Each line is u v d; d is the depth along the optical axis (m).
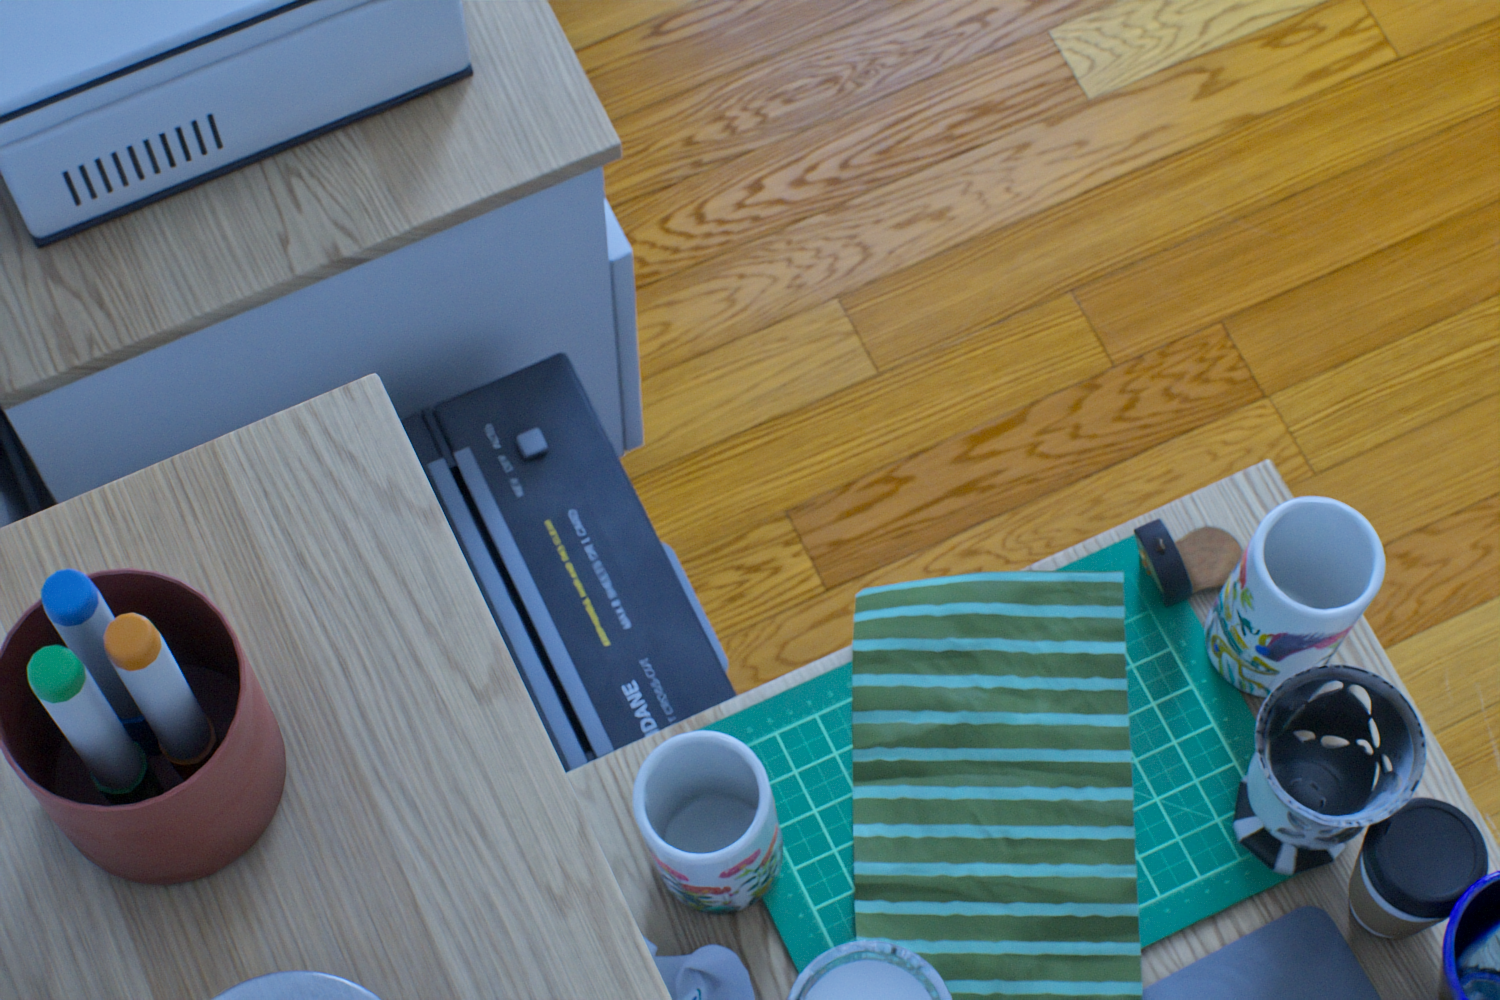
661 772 1.523
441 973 0.860
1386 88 2.650
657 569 2.009
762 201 2.601
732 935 1.597
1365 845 1.520
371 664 0.896
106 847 0.828
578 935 0.864
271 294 1.909
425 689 0.893
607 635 1.990
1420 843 1.511
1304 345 2.552
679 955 1.593
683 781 1.568
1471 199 2.608
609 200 2.600
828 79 2.649
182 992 0.857
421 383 2.150
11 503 2.146
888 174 2.612
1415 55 2.663
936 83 2.648
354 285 1.968
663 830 1.595
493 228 1.985
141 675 0.767
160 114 1.825
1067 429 2.520
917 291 2.569
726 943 1.595
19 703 0.831
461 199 1.924
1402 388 2.537
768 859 1.549
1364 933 1.600
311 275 1.911
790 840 1.614
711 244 2.584
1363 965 1.594
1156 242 2.589
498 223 1.982
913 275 2.575
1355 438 2.519
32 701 0.843
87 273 1.901
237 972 0.859
